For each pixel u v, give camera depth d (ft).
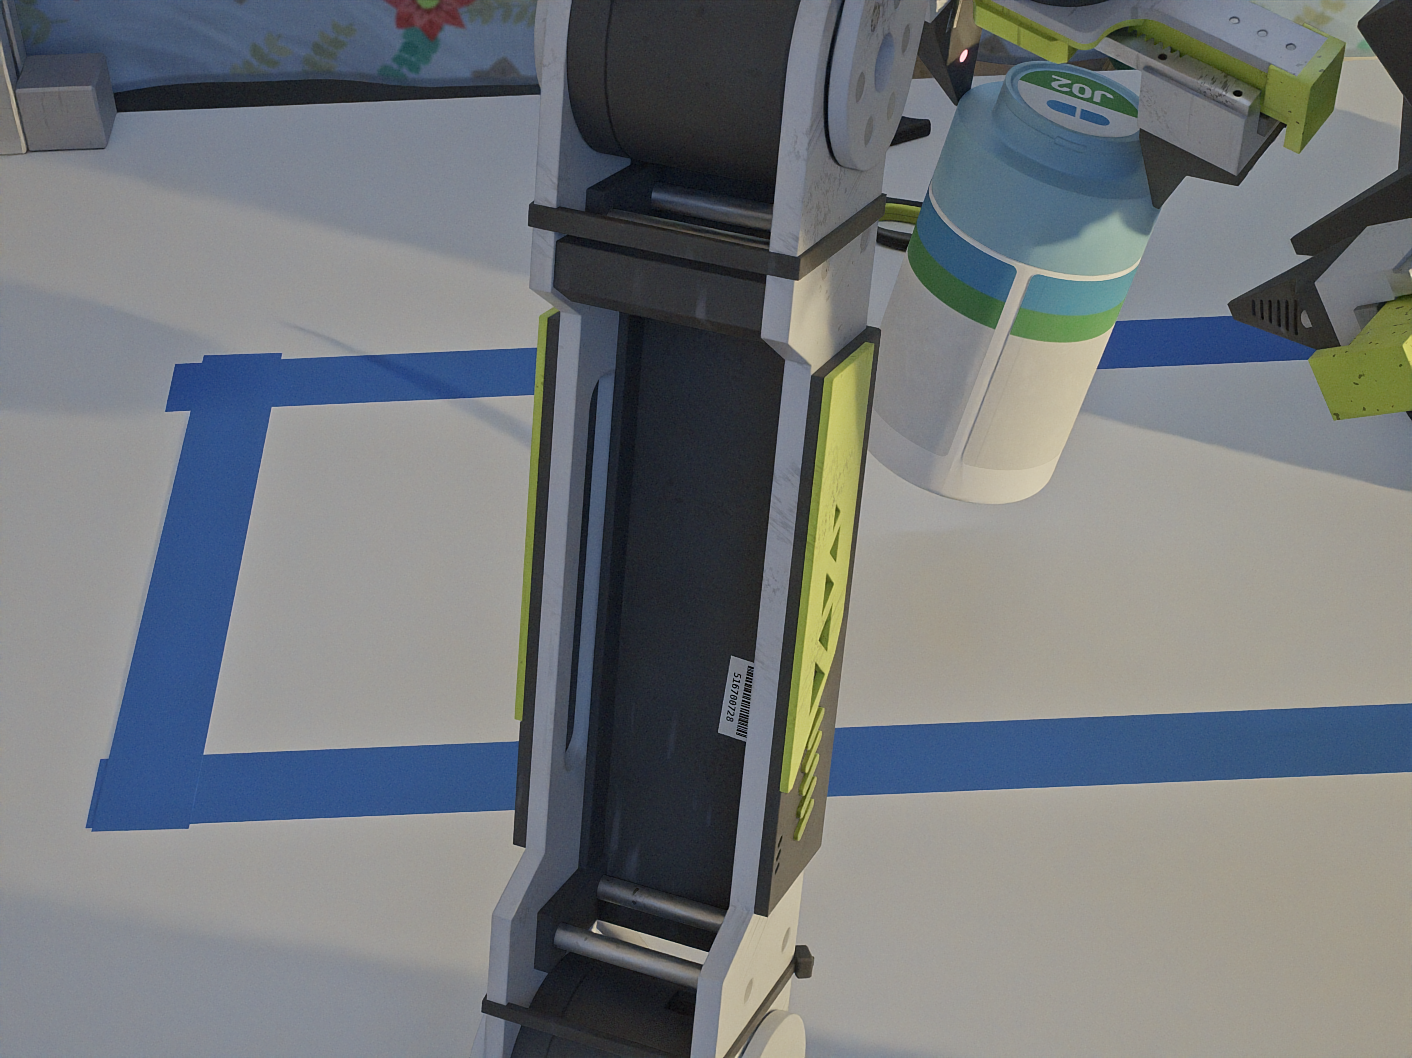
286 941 2.916
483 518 3.486
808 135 1.654
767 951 2.007
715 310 1.725
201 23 4.344
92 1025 2.832
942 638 3.270
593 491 1.963
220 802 3.088
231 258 3.995
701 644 1.999
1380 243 2.599
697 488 1.953
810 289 1.728
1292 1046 2.755
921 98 4.297
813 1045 2.778
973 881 2.952
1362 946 2.858
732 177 1.745
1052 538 3.414
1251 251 3.916
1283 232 3.953
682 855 2.074
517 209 4.075
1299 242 2.904
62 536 3.486
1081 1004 2.809
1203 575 3.347
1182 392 3.650
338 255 3.991
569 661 1.956
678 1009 2.048
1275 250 3.916
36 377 3.770
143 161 4.225
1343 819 3.007
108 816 3.076
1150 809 3.029
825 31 1.637
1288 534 3.404
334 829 3.048
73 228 4.076
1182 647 3.242
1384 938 2.866
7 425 3.682
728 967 1.916
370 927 2.928
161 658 3.289
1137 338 3.752
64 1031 2.827
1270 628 3.264
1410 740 3.102
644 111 1.699
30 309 3.906
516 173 4.158
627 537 1.991
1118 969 2.845
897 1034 2.785
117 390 3.739
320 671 3.261
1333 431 3.570
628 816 2.081
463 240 4.012
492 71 4.360
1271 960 2.847
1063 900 2.925
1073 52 2.687
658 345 1.924
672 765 2.048
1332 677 3.191
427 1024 2.818
